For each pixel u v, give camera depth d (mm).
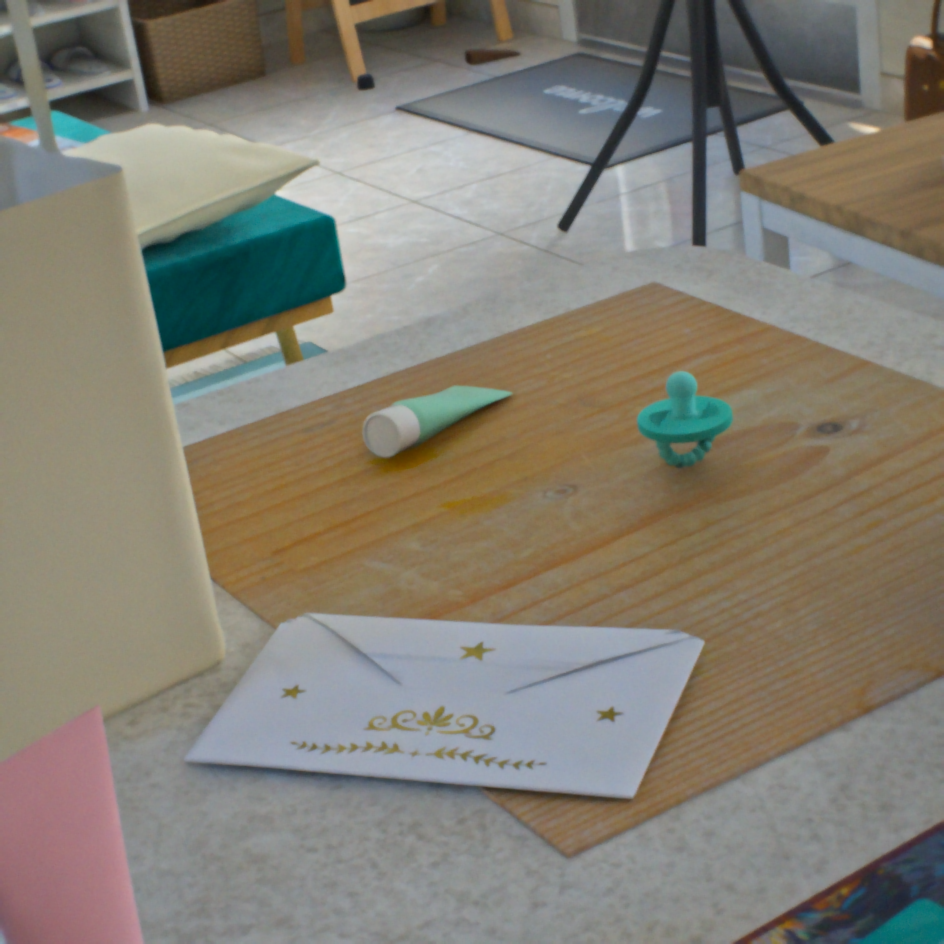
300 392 1172
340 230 3893
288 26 5097
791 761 775
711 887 713
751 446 1022
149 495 856
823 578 893
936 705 796
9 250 789
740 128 4144
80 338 818
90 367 824
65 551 837
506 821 765
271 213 2530
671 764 780
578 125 4298
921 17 3943
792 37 4288
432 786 792
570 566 934
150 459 851
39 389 812
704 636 862
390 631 887
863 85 4142
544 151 4176
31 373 808
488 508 999
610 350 1160
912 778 755
